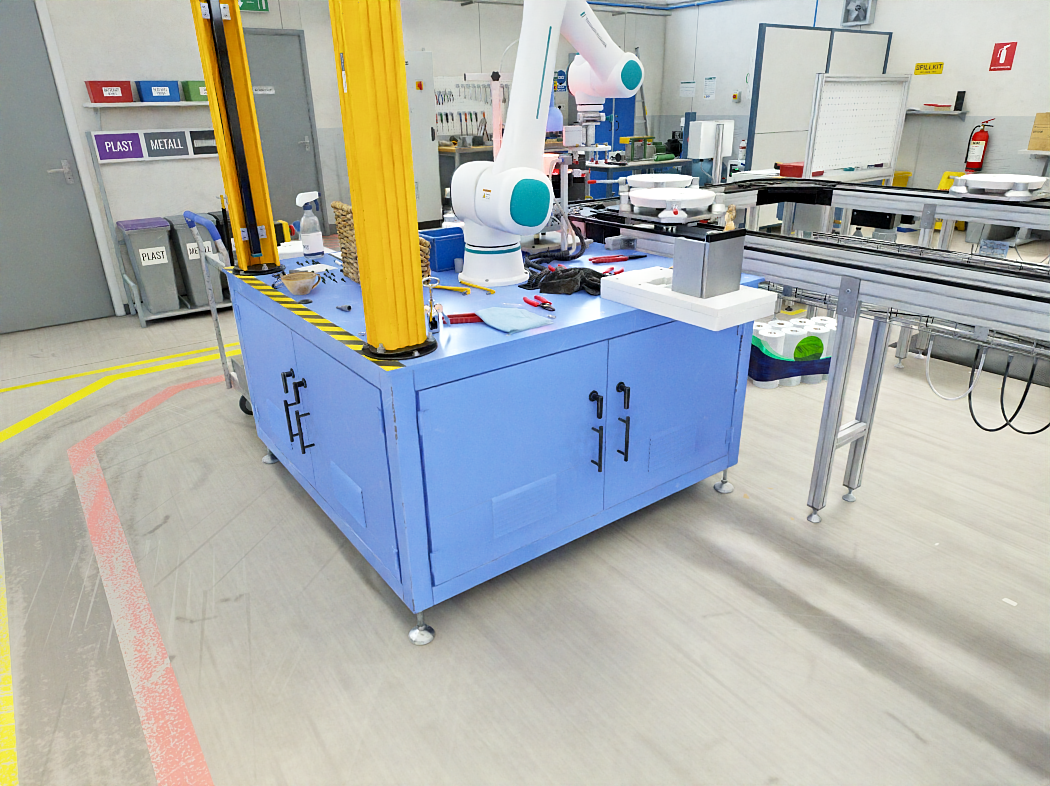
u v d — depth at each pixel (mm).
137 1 4536
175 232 4780
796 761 1558
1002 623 1949
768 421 3190
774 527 2405
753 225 3973
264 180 2440
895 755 1567
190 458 2961
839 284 2127
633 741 1614
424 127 7781
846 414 3243
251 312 2469
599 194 9624
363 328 1876
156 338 4519
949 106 7190
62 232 4681
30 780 1550
